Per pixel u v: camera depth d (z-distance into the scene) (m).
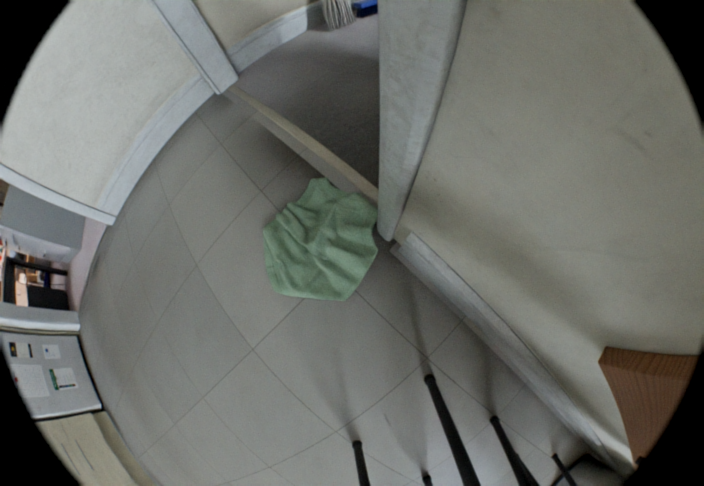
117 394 0.442
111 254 0.609
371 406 0.403
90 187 0.454
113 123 0.416
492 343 0.404
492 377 0.382
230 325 0.481
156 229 0.586
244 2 0.459
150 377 0.459
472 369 0.396
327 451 0.377
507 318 0.274
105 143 0.431
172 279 0.531
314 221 0.497
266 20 0.605
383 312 0.454
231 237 0.536
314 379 0.432
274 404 0.422
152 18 0.245
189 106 0.678
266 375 0.443
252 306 0.487
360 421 0.395
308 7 0.656
